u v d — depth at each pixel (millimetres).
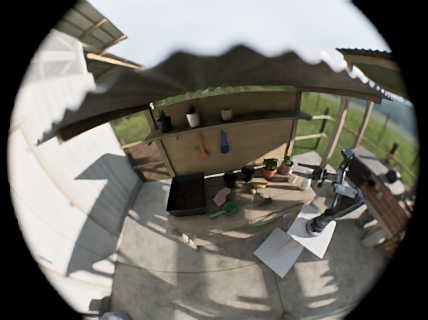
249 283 832
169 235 1445
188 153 999
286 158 980
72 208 701
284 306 493
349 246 686
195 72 232
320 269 677
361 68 502
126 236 1388
